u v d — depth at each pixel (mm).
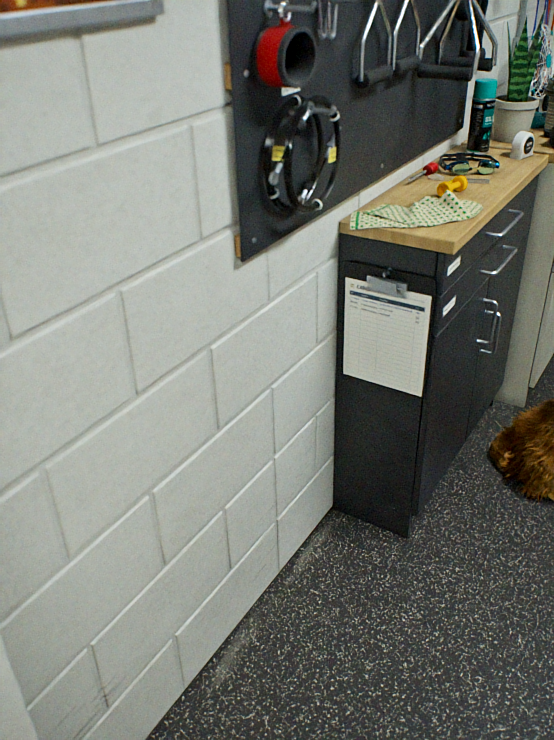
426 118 1856
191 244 1172
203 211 1173
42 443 1000
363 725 1512
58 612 1131
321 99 1267
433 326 1608
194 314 1230
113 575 1233
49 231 909
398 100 1676
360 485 1978
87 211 955
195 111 1089
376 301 1646
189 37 1033
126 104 963
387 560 1909
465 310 1769
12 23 770
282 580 1860
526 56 2033
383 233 1564
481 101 1976
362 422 1862
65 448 1049
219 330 1312
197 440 1351
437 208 1623
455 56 1914
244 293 1352
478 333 1955
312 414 1781
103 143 949
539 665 1624
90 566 1170
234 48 1102
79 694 1243
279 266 1440
